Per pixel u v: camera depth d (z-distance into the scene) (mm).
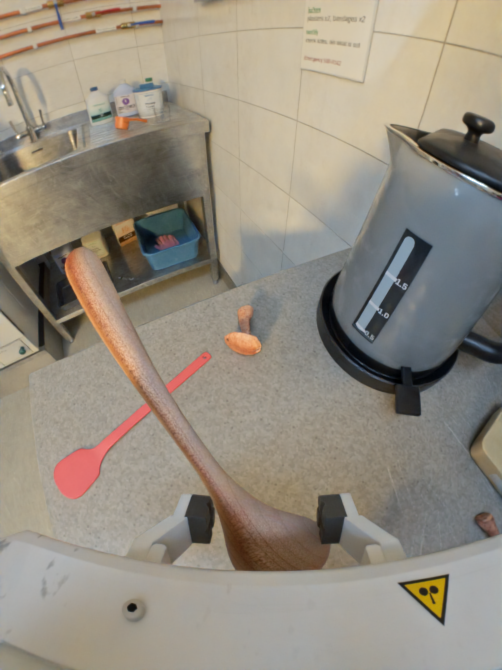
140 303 1518
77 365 290
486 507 195
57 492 211
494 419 223
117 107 958
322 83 400
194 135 875
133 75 964
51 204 805
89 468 225
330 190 537
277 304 338
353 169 454
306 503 215
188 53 761
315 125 476
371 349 251
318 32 329
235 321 324
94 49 792
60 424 250
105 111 918
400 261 185
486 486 207
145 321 1447
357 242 242
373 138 379
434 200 144
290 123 536
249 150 748
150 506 212
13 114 823
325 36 324
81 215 901
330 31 310
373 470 228
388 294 207
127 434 248
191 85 872
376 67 297
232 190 985
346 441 245
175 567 70
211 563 186
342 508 103
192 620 52
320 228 629
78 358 295
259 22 423
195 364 290
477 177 116
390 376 266
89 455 233
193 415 261
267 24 410
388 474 225
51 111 909
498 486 195
